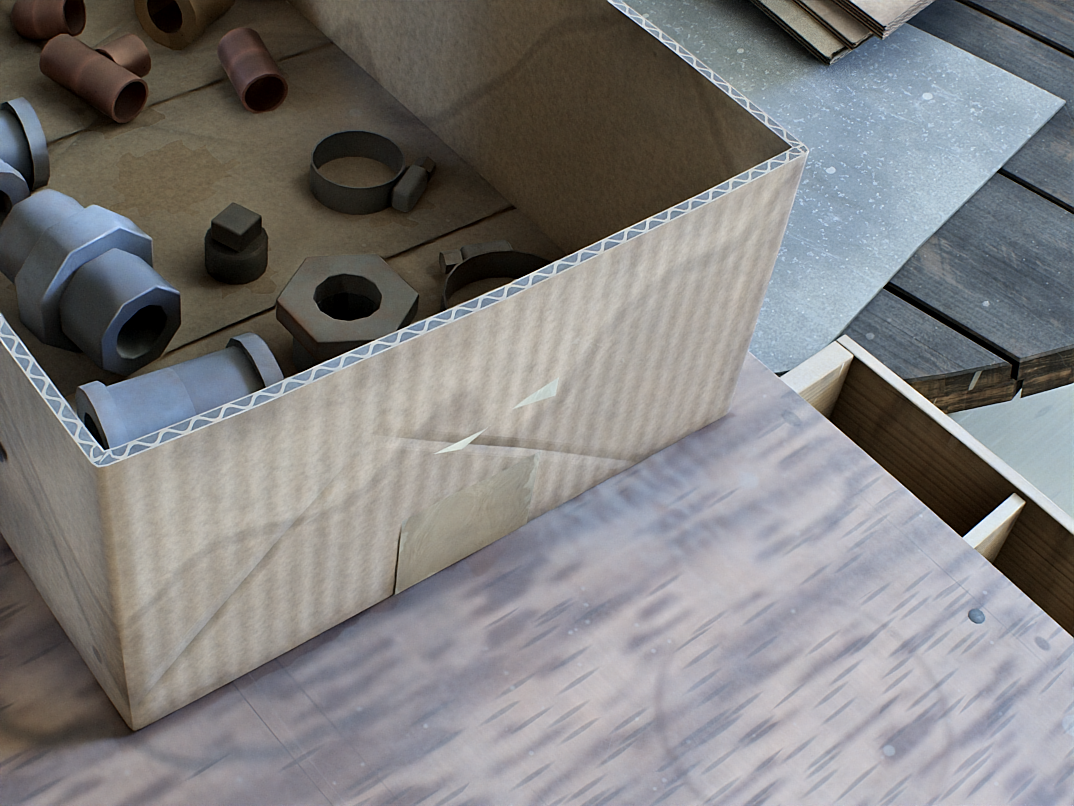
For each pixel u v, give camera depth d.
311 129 0.581
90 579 0.378
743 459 0.507
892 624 0.469
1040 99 1.052
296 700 0.427
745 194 0.429
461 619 0.452
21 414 0.368
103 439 0.431
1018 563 0.856
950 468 0.866
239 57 0.581
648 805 0.418
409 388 0.384
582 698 0.439
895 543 0.491
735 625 0.462
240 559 0.389
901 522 0.497
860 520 0.496
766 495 0.498
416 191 0.551
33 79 0.585
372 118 0.590
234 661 0.420
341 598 0.435
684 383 0.482
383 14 0.586
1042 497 0.829
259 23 0.625
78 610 0.404
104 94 0.558
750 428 0.517
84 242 0.464
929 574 0.484
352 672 0.436
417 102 0.590
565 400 0.440
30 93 0.579
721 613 0.465
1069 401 1.177
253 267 0.518
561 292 0.399
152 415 0.436
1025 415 1.160
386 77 0.601
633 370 0.455
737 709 0.442
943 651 0.464
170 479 0.350
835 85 1.087
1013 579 0.864
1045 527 0.829
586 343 0.425
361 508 0.409
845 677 0.454
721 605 0.467
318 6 0.620
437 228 0.552
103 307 0.460
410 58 0.584
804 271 0.993
